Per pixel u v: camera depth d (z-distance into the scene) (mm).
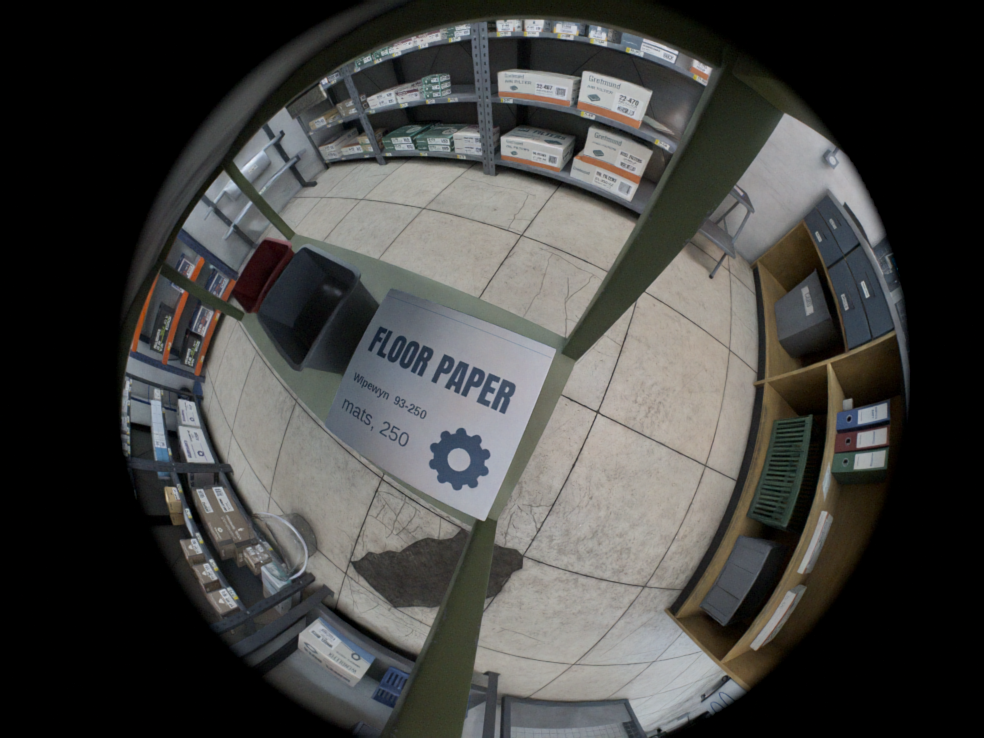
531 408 352
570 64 485
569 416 800
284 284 518
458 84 755
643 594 611
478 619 174
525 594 637
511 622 597
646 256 211
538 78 464
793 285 791
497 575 663
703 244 1023
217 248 707
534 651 542
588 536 697
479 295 906
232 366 839
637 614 580
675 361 848
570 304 899
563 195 1064
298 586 457
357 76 544
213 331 913
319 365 483
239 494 649
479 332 380
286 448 747
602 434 785
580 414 802
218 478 550
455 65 591
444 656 101
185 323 593
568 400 813
